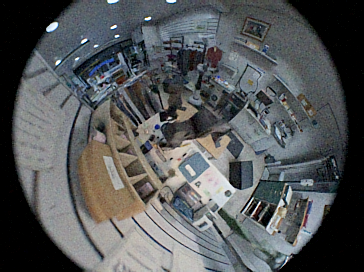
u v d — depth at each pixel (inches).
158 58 97.20
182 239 6.15
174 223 10.78
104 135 8.73
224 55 40.68
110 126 9.88
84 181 2.79
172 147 12.94
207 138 29.14
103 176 4.13
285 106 18.79
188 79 104.27
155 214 10.15
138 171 12.95
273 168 37.79
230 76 52.75
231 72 48.85
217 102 73.85
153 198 7.92
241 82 47.54
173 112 17.14
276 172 33.74
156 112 39.00
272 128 35.94
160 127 32.39
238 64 37.66
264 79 27.24
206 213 13.88
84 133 7.03
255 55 20.42
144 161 15.75
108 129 9.60
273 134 31.56
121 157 9.54
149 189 10.58
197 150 28.03
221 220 31.16
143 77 72.28
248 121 48.70
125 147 15.01
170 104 13.58
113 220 2.95
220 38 28.81
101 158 5.29
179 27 36.83
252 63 27.19
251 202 31.64
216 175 23.49
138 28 37.43
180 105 33.39
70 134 3.85
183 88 102.14
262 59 18.22
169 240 4.82
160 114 34.31
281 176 23.66
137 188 11.26
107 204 2.53
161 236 5.11
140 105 27.62
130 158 11.97
